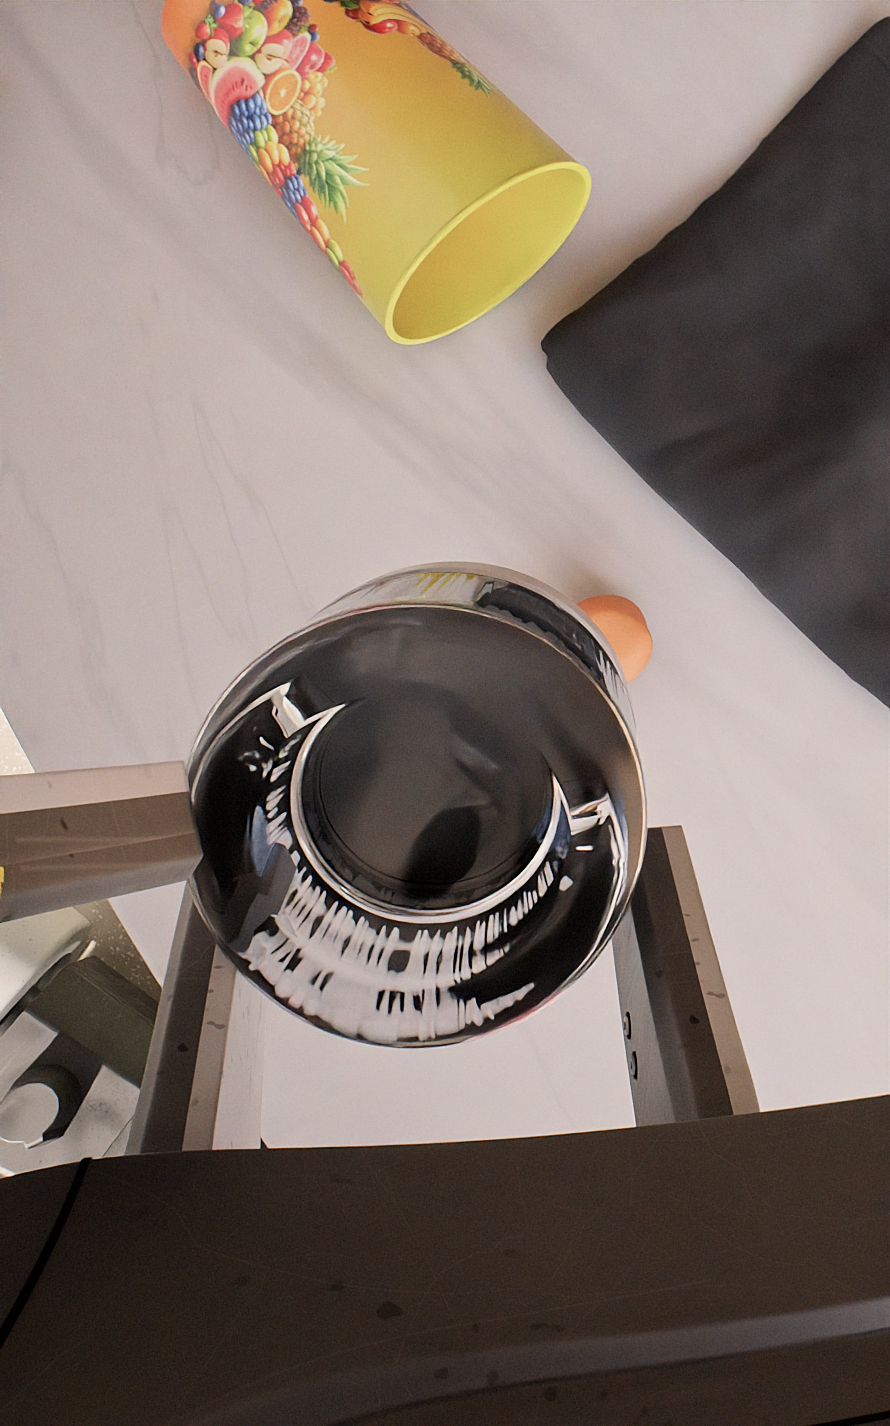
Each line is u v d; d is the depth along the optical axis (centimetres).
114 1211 9.5
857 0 53.2
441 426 40.7
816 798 41.7
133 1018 84.1
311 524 38.2
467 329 42.0
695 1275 10.2
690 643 41.7
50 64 39.0
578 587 40.8
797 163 48.2
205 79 37.0
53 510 35.2
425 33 37.7
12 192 37.3
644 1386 9.3
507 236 42.6
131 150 39.3
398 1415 8.8
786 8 51.6
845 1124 12.0
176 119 40.2
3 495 34.7
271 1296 9.2
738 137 48.7
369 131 35.3
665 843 17.4
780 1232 10.7
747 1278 10.2
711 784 40.5
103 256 38.0
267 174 37.3
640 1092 15.3
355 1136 33.2
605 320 41.8
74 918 89.3
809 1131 11.8
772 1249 10.6
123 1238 9.4
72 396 36.4
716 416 43.0
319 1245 9.6
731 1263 10.4
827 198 48.2
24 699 33.3
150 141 39.7
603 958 37.6
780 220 46.9
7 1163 76.2
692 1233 10.6
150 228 38.9
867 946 40.8
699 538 42.9
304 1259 9.5
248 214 40.3
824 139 49.2
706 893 39.4
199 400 37.9
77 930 88.5
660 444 41.4
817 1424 9.3
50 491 35.3
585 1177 10.9
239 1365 8.7
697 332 43.8
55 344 36.6
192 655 35.7
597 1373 9.3
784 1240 10.7
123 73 39.9
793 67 50.8
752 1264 10.4
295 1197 10.0
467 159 35.5
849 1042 39.6
